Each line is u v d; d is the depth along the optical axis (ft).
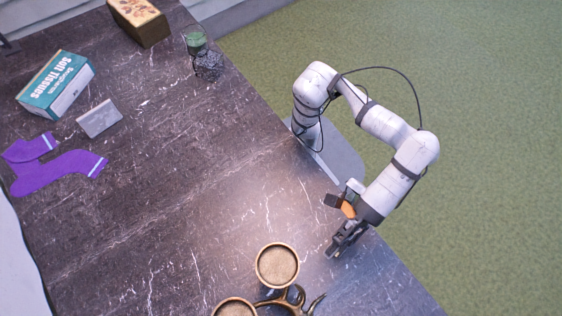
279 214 3.616
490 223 6.015
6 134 3.983
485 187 6.313
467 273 5.637
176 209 3.621
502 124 6.924
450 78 7.422
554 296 5.509
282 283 2.923
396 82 7.352
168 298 3.239
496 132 6.839
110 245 3.446
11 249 3.146
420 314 3.215
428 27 8.083
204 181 3.767
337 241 2.655
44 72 4.091
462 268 5.670
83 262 3.371
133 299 3.230
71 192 3.686
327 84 3.046
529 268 5.691
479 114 7.022
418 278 5.587
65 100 4.081
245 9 7.671
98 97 4.234
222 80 4.384
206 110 4.178
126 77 4.377
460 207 6.134
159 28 4.519
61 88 3.995
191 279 3.316
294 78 7.354
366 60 7.609
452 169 6.463
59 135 3.990
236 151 3.937
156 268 3.356
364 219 2.691
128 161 3.858
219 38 7.824
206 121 4.108
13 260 3.048
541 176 6.431
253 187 3.745
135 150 3.921
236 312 2.819
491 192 6.272
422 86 7.315
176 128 4.058
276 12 8.222
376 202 2.676
